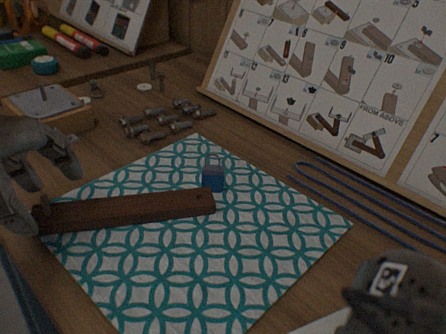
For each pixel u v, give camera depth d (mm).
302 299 444
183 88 889
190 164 641
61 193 575
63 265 467
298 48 718
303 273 471
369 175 617
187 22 1093
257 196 581
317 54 694
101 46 1011
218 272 464
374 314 253
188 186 593
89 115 707
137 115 776
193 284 449
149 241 500
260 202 570
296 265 478
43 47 958
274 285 453
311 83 698
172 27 1151
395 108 609
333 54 676
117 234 508
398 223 552
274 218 544
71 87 866
